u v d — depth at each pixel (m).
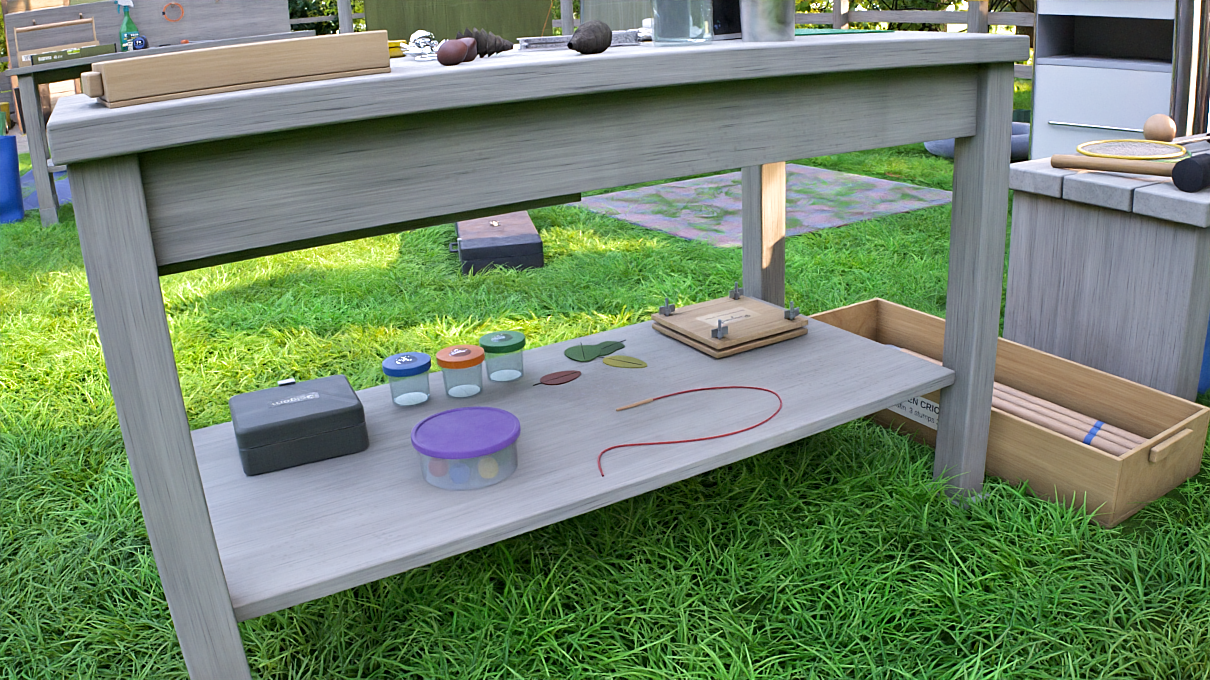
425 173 0.893
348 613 1.223
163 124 0.726
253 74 0.806
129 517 1.470
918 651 1.123
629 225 3.349
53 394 2.103
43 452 1.765
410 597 1.286
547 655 1.169
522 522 1.068
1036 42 2.642
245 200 0.813
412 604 1.195
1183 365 1.563
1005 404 1.721
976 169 1.292
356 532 1.047
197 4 4.696
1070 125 2.624
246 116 0.759
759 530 1.407
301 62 0.826
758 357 1.503
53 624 1.205
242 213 0.814
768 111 1.082
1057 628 1.099
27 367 2.242
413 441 1.142
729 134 1.062
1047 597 1.169
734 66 0.996
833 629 1.150
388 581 1.289
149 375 0.788
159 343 0.786
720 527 1.398
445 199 0.911
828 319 2.025
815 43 1.045
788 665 1.098
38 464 1.708
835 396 1.341
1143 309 1.598
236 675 0.901
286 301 2.586
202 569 0.856
